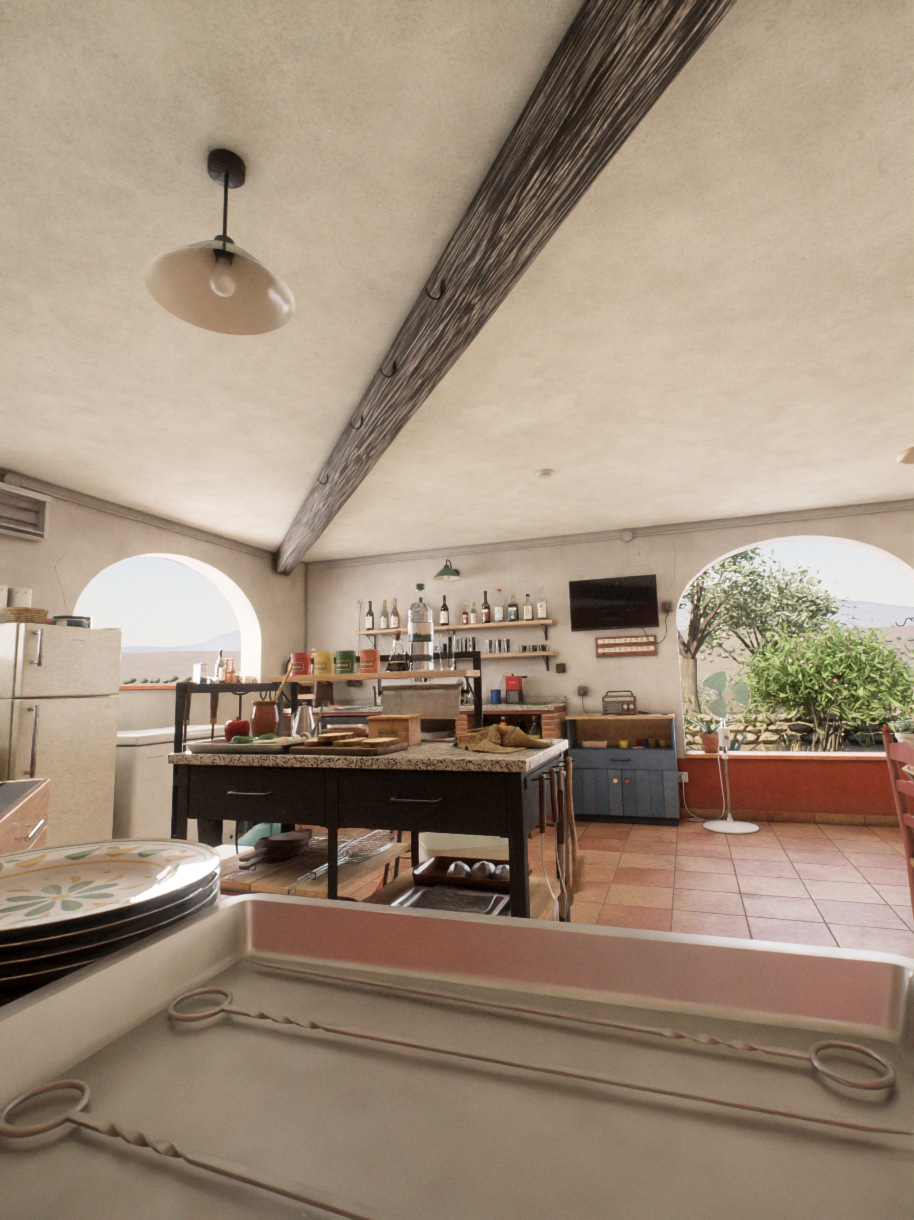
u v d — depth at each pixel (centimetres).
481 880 185.4
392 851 210.2
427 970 35.0
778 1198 19.3
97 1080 26.1
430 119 143.1
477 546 576.3
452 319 189.9
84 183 158.4
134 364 246.4
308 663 233.8
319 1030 29.6
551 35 125.1
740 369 262.7
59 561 383.7
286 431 314.0
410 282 200.9
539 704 496.5
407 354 218.7
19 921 33.9
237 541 540.8
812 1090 24.4
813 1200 19.2
